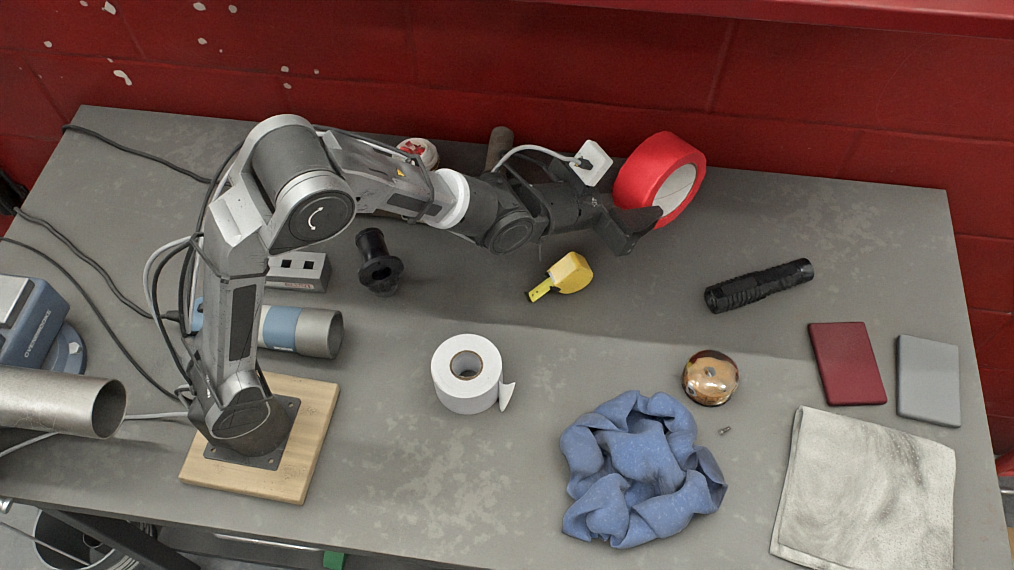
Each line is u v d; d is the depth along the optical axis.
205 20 1.044
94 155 1.173
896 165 1.082
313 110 1.164
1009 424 1.686
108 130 1.199
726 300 0.985
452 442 0.926
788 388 0.952
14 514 1.803
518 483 0.898
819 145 1.071
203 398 0.789
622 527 0.835
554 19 0.958
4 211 1.460
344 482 0.904
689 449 0.869
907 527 0.853
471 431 0.932
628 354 0.981
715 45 0.955
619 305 1.018
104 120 1.210
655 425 0.888
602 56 0.996
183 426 0.944
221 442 0.892
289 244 0.629
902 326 0.993
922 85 0.960
